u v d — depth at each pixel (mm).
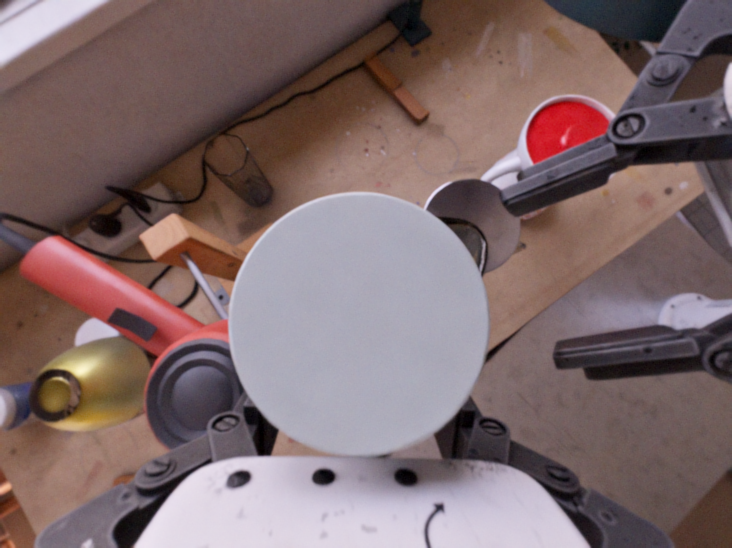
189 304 591
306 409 71
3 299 598
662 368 110
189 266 305
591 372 121
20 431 568
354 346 73
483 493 77
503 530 68
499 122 626
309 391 71
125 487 93
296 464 85
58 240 240
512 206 136
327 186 615
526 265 591
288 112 635
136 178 629
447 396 71
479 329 74
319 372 72
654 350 105
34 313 593
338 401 71
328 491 76
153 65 471
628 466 593
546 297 583
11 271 604
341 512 70
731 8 104
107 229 545
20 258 624
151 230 294
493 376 617
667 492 587
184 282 596
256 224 608
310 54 630
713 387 608
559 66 638
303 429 70
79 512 85
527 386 613
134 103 502
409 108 614
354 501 73
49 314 593
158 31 438
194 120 596
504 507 74
